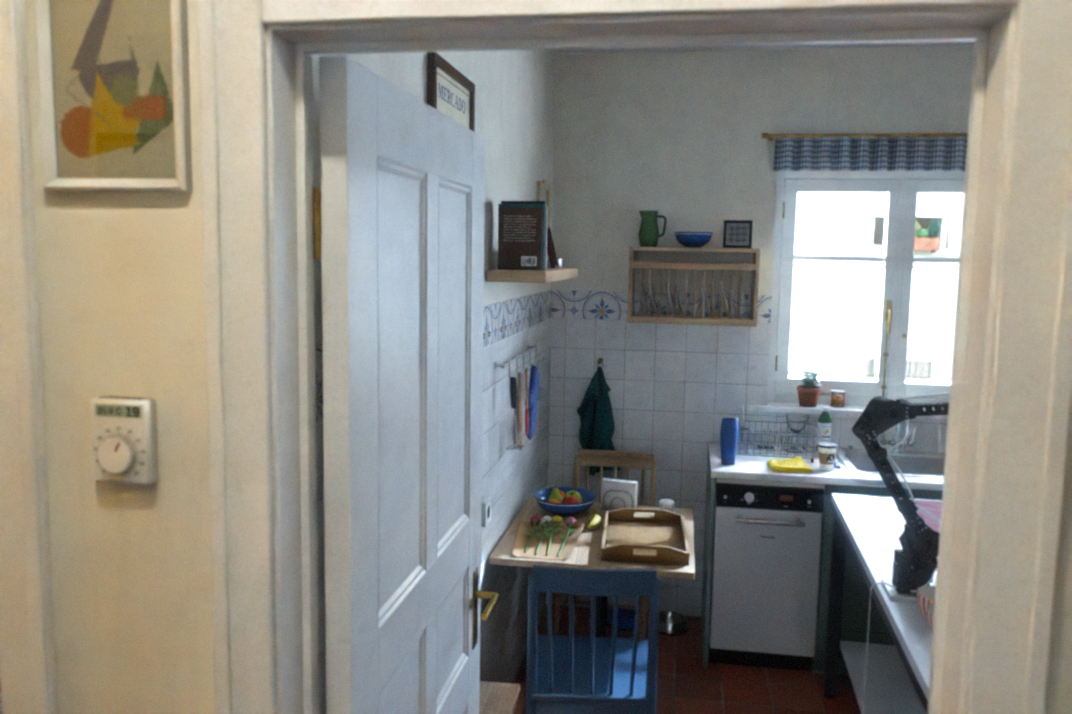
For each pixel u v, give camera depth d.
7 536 1.202
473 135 1.917
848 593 3.759
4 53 1.116
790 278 4.327
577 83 4.279
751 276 4.245
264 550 1.142
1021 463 0.979
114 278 1.152
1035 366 0.966
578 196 4.338
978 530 1.003
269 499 1.134
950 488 1.073
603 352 4.396
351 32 1.085
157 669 1.205
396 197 1.453
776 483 3.740
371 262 1.323
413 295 1.563
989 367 0.989
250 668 1.164
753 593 3.806
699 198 4.245
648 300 4.330
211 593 1.179
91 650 1.219
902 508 2.474
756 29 1.037
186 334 1.144
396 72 1.996
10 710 1.232
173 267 1.137
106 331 1.162
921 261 4.231
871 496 3.577
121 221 1.141
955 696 1.047
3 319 1.167
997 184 0.967
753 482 3.756
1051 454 0.965
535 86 3.775
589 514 3.648
